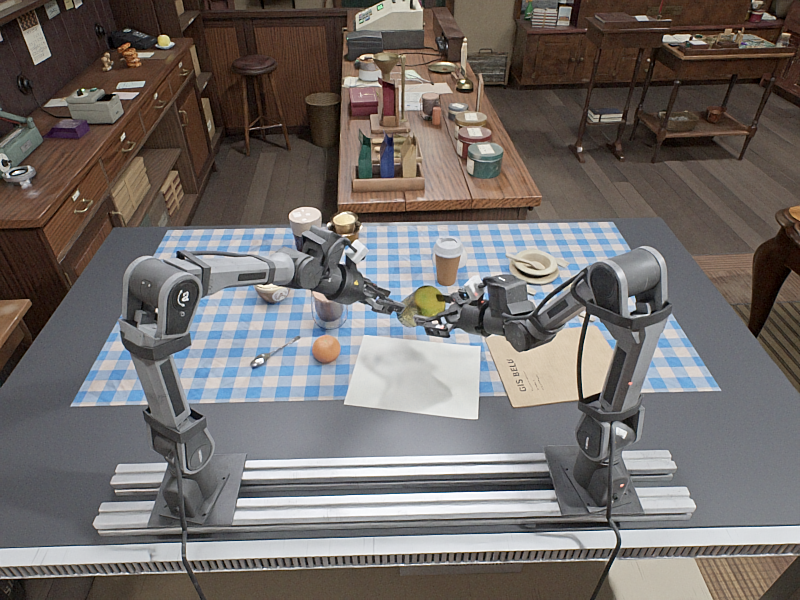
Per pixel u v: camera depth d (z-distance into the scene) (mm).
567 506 933
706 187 3826
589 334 1325
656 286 759
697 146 4354
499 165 1933
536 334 958
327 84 4365
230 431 1115
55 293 1988
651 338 751
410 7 3134
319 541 939
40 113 2502
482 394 1186
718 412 1146
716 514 971
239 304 1427
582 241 1648
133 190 2778
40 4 2197
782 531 949
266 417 1142
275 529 946
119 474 1001
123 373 1240
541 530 950
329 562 942
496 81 5421
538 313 939
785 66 5206
